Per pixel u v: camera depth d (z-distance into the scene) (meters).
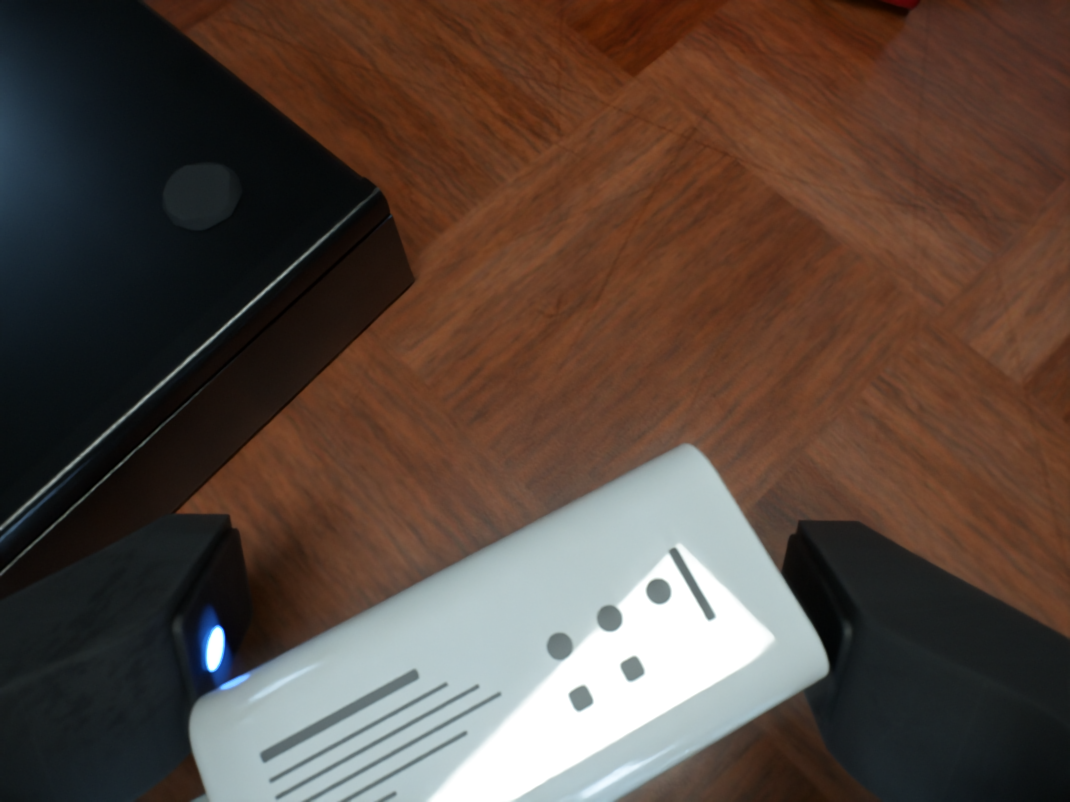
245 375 0.136
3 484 0.115
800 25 0.187
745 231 0.168
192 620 0.085
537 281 0.165
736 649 0.082
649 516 0.087
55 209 0.132
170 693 0.083
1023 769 0.071
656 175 0.173
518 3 0.191
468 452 0.152
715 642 0.083
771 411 0.154
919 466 0.150
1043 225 0.168
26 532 0.116
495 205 0.171
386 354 0.160
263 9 0.191
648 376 0.157
